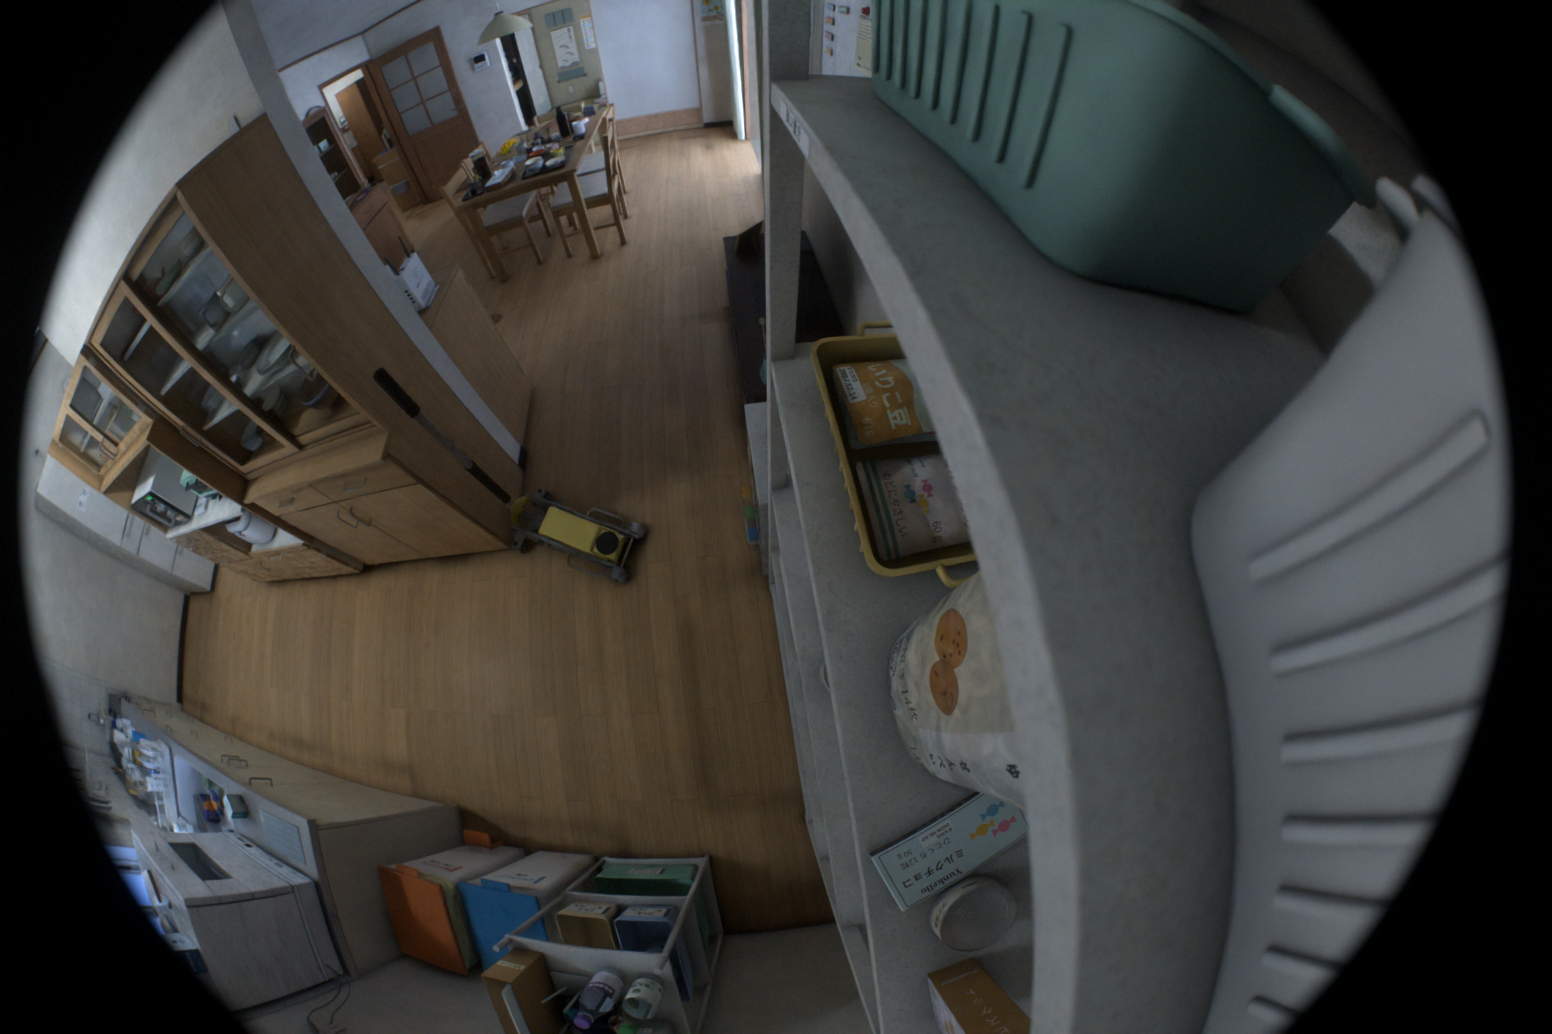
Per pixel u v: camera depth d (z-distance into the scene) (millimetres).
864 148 182
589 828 1378
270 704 1410
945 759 296
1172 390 117
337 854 641
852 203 162
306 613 1678
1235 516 71
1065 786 72
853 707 408
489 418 1721
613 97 3306
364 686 1548
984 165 150
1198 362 125
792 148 314
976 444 109
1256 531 63
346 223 737
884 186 162
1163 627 84
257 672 1478
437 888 751
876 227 147
